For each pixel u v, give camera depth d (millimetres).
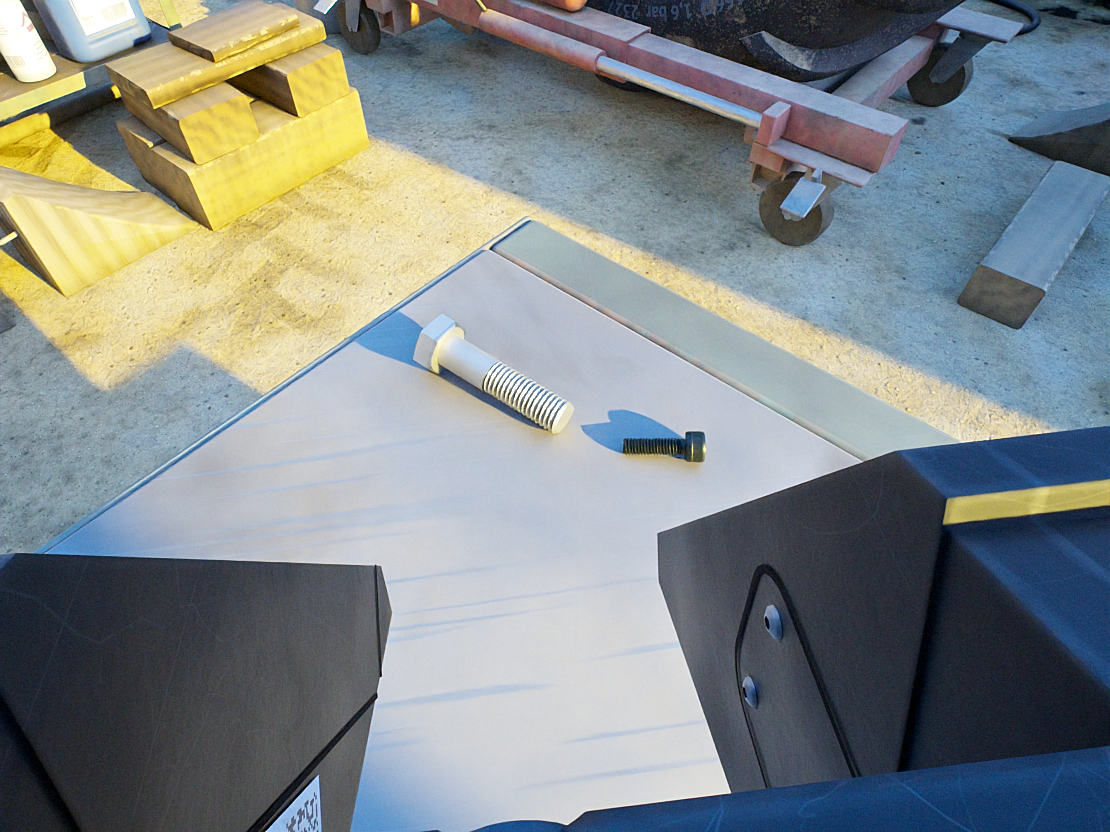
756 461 226
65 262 1370
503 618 194
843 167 1291
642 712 177
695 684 106
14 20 1408
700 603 96
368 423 238
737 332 264
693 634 104
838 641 51
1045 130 1695
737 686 81
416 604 196
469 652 188
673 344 261
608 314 273
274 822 68
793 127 1325
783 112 1288
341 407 243
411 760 171
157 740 51
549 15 1542
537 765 170
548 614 194
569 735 174
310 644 84
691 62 1402
